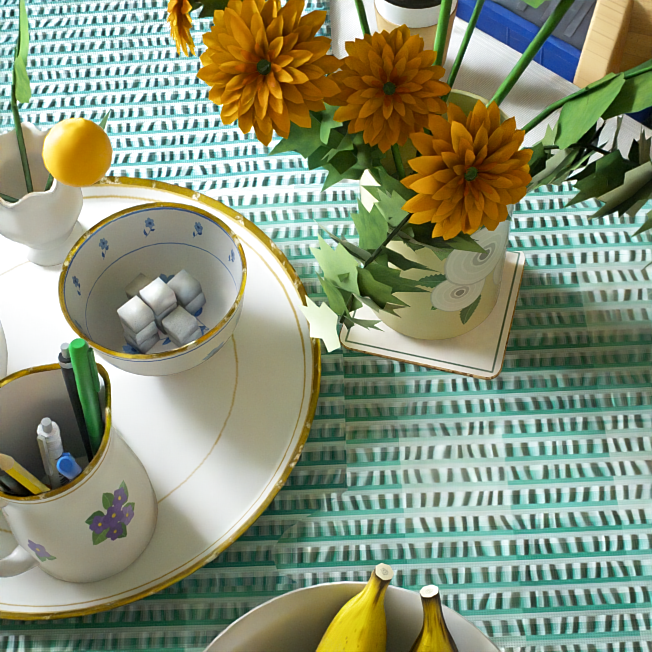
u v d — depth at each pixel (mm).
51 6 910
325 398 688
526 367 695
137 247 721
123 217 700
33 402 585
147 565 632
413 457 663
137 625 614
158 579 623
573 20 1788
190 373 701
